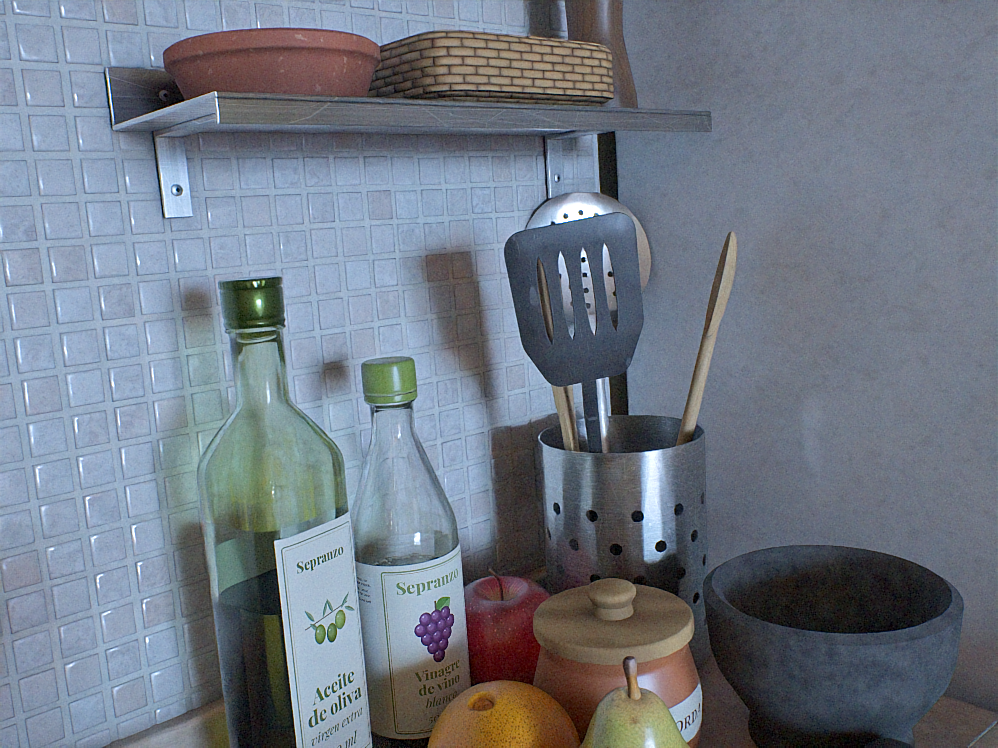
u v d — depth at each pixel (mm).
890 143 573
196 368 538
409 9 618
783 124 625
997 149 529
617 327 563
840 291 613
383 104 460
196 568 548
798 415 651
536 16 693
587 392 581
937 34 543
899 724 488
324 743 478
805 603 594
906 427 594
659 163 706
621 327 563
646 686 489
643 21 696
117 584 518
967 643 586
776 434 666
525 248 539
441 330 655
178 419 534
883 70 569
